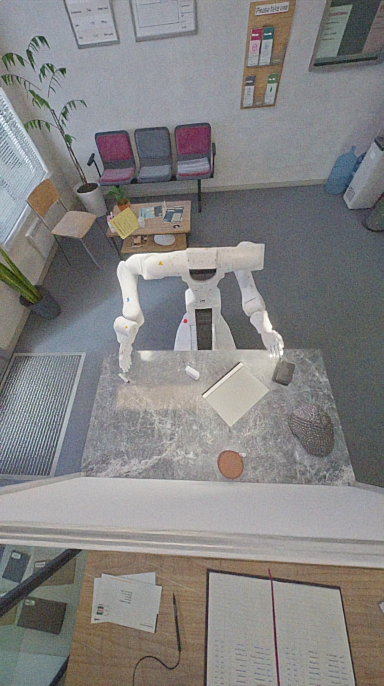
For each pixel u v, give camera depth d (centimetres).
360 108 245.9
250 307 109.1
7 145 228.5
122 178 273.7
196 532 34.1
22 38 207.9
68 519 44.5
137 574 72.7
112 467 105.7
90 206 303.4
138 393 121.4
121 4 190.9
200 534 33.2
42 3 191.2
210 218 299.8
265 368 122.4
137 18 196.6
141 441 110.1
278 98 240.1
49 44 210.7
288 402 113.2
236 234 281.1
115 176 278.7
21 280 202.1
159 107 248.3
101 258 280.0
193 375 117.0
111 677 63.2
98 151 278.1
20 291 201.1
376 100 240.0
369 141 271.9
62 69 220.1
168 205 248.5
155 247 258.5
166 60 218.0
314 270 244.4
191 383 121.7
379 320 210.3
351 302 221.8
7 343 220.7
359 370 190.0
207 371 124.2
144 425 113.5
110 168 292.7
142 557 74.6
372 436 166.5
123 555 75.2
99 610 69.3
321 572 69.6
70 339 227.4
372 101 240.8
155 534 33.4
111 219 219.6
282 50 210.5
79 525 35.7
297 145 276.8
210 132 259.9
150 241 264.0
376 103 242.1
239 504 59.8
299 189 314.3
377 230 261.7
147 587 70.8
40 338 230.9
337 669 60.0
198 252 78.5
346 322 212.0
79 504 56.0
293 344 205.8
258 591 68.1
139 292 249.3
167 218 236.3
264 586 68.6
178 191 328.3
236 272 114.1
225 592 68.6
